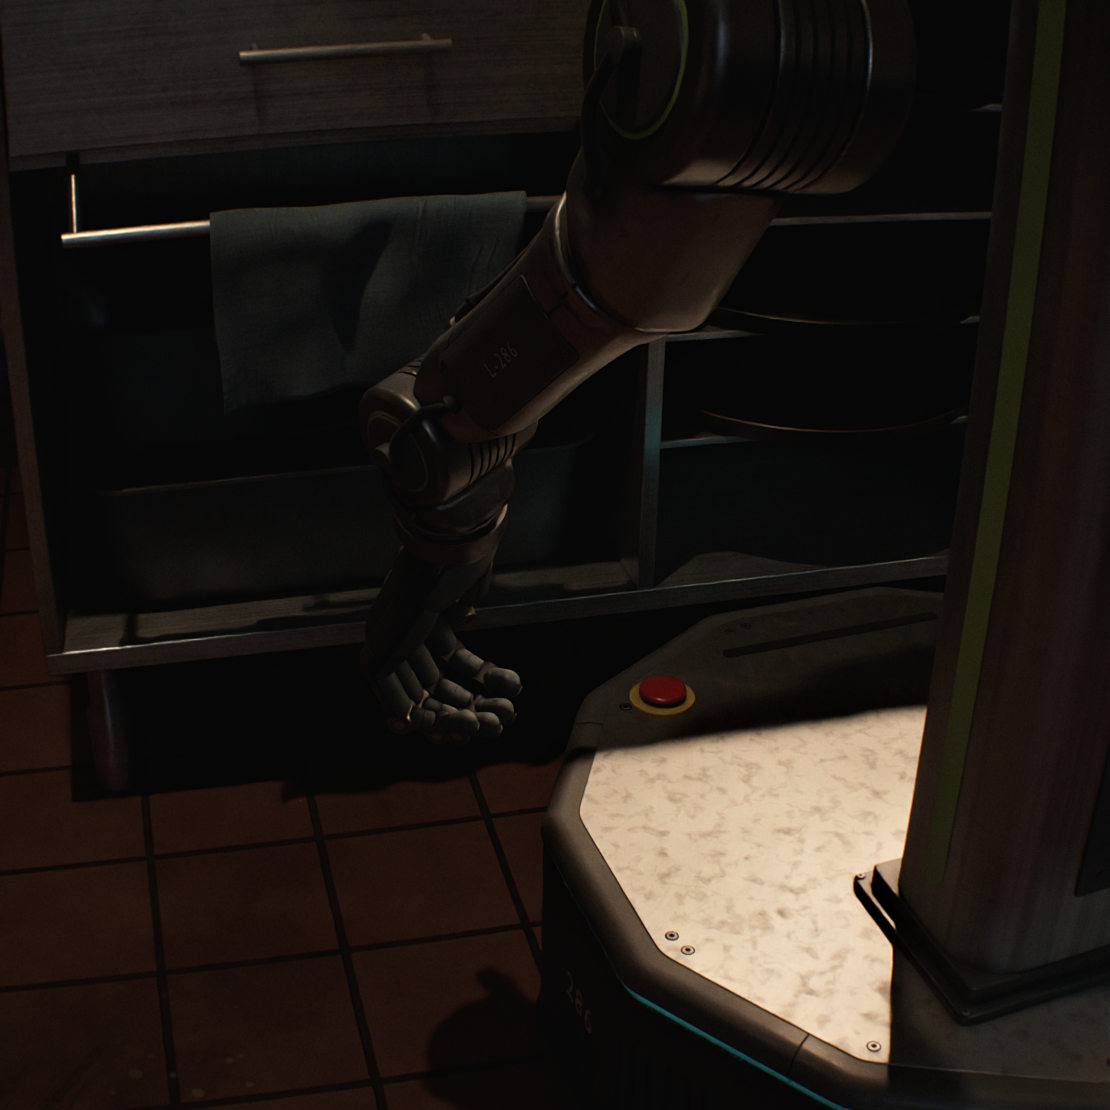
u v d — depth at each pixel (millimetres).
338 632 1473
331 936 1366
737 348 1688
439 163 1839
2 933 1347
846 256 1642
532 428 916
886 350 1696
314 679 1708
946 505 1694
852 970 963
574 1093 1104
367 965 1337
